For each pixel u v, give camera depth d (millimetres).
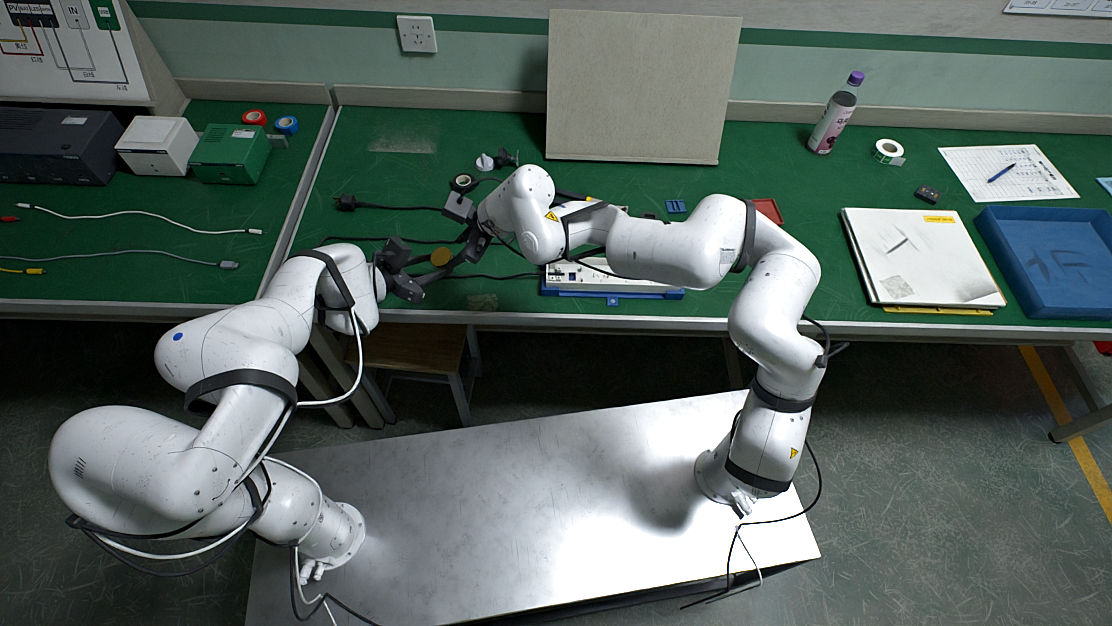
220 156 1243
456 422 1782
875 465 1762
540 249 812
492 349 1937
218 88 1428
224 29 1311
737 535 1073
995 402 1906
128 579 1495
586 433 1176
